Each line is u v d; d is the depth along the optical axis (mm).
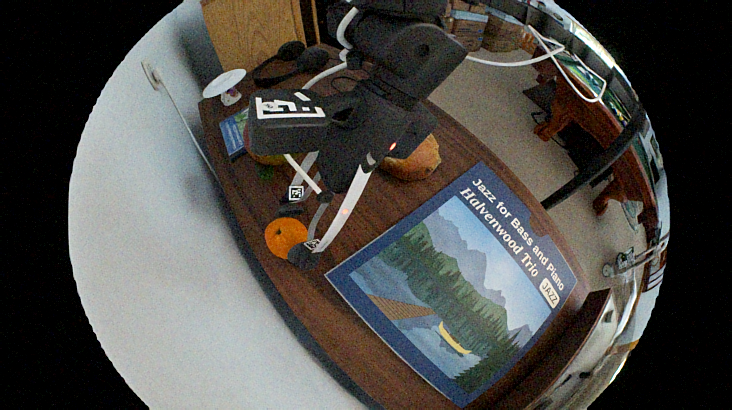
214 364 112
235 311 211
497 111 1400
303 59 411
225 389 96
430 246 312
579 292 281
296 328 342
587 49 63
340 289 292
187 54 672
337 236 324
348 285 294
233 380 114
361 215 335
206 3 216
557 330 260
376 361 263
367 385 248
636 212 1131
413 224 323
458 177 358
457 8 1091
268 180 356
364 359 264
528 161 1241
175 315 112
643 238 1009
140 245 112
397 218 333
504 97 1483
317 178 238
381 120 143
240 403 94
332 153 177
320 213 240
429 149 314
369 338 275
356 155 164
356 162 169
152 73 171
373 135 151
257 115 109
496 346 257
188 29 481
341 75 458
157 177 188
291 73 425
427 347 263
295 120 116
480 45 1739
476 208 332
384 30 85
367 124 147
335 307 290
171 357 74
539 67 711
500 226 322
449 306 283
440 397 236
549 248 308
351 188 182
